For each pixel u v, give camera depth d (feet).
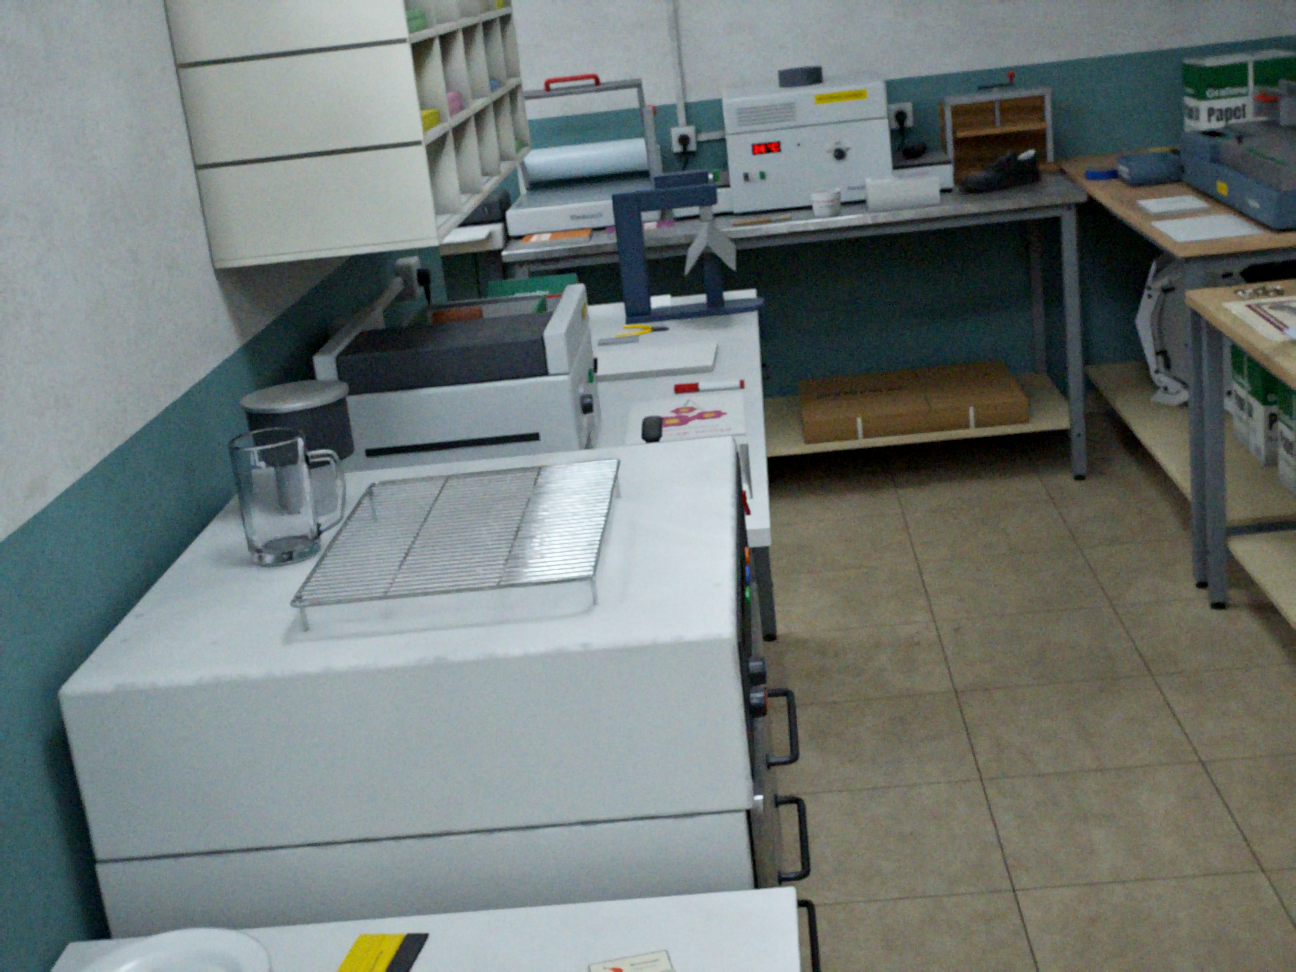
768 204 18.067
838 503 18.246
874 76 18.434
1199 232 14.380
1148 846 10.969
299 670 5.889
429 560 6.826
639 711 5.870
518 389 9.091
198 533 7.788
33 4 6.522
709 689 5.836
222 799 6.033
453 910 6.119
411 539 7.109
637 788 5.952
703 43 19.413
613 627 5.923
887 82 19.449
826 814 11.836
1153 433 17.330
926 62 19.369
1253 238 13.931
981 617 14.850
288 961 5.750
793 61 19.427
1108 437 19.415
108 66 7.229
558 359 9.035
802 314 20.245
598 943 5.643
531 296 12.321
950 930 10.310
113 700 5.942
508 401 9.112
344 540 6.736
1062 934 10.138
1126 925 10.153
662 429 10.315
